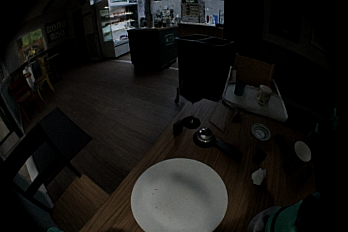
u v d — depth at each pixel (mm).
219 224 271
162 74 2701
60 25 3469
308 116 1587
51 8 2463
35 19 2350
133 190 350
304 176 292
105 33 3470
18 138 1334
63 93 2442
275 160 397
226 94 747
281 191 299
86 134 1541
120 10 3656
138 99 2068
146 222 280
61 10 3142
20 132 1393
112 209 313
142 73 2790
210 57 1295
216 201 319
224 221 275
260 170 357
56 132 1555
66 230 384
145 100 2040
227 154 440
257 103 677
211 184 363
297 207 136
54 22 3162
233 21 1807
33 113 1954
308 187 263
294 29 1156
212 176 379
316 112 1525
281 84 1810
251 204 297
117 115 1806
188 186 369
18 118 1579
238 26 1816
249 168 396
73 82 2817
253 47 1890
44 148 1314
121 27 4050
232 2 1592
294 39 1250
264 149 445
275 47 1550
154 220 290
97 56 3905
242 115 603
